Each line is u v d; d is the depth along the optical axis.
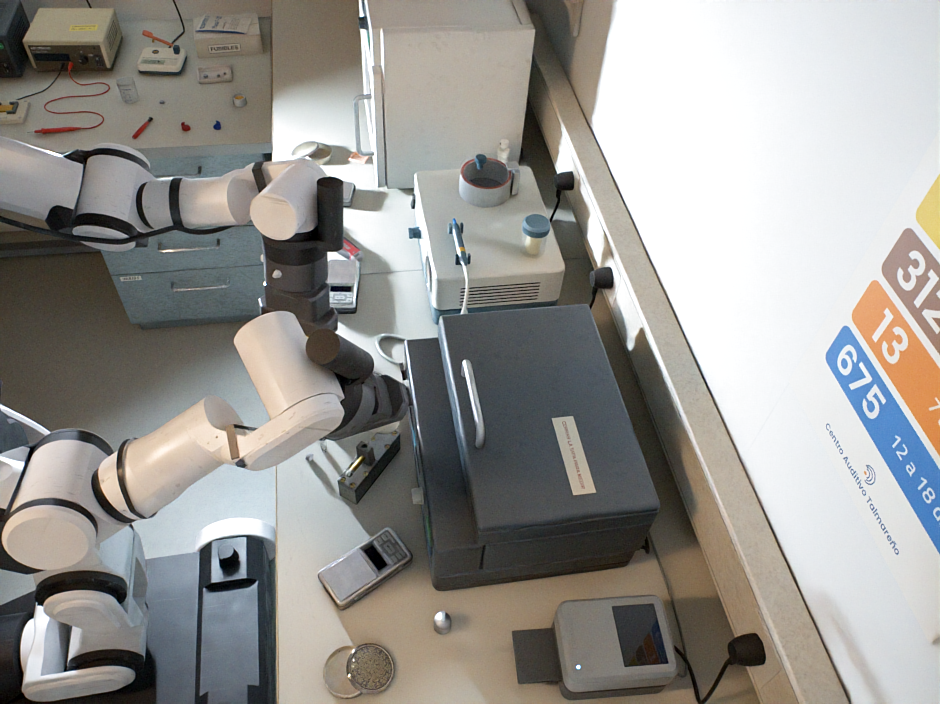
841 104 0.747
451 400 1.098
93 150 1.044
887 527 0.732
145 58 2.116
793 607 0.881
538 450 1.020
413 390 1.134
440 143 1.560
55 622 1.606
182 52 2.147
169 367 2.432
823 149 0.781
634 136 1.268
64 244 2.529
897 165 0.680
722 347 1.032
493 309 1.378
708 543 1.009
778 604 0.882
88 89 2.058
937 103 0.628
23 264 2.683
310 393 0.717
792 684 0.833
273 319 0.742
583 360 1.125
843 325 0.770
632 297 1.199
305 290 1.069
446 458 1.061
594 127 1.458
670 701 1.001
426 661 1.016
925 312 0.659
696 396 1.070
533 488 0.983
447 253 1.341
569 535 1.000
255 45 2.199
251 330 0.737
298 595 1.064
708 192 1.032
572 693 0.967
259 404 2.361
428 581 1.087
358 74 1.923
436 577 1.039
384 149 1.674
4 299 2.574
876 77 0.696
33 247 2.512
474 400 1.020
